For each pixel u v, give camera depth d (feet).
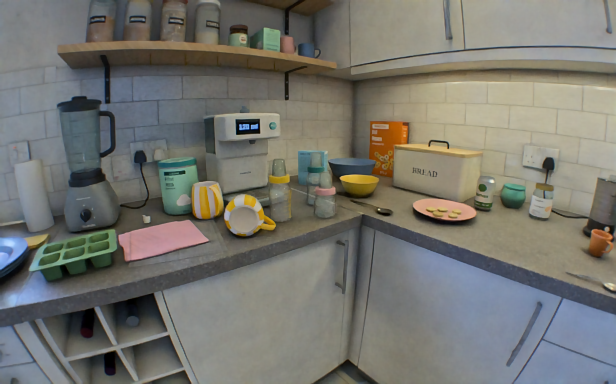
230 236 1.960
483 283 1.685
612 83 1.557
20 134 1.716
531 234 1.790
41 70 1.732
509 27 1.770
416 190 3.225
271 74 3.689
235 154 2.721
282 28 3.647
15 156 1.692
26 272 1.061
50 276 1.058
